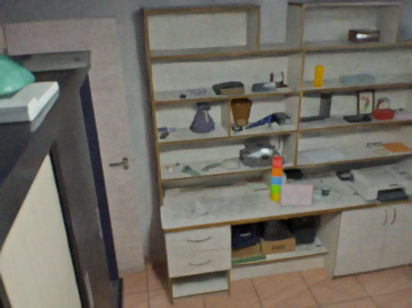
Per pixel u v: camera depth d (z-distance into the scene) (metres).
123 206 3.153
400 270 3.363
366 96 3.191
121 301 2.252
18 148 0.770
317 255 3.371
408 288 3.158
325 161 3.153
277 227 3.253
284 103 3.167
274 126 2.977
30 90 1.095
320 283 3.255
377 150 3.324
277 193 3.026
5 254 0.748
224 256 2.960
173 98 2.748
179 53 2.659
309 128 2.993
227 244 2.921
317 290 3.183
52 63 1.506
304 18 2.649
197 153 3.203
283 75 2.935
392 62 3.195
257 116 3.169
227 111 2.829
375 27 3.051
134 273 3.425
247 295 3.152
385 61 3.181
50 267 1.057
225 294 3.168
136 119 3.007
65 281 1.207
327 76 3.141
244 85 3.035
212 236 2.868
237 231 3.127
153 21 2.744
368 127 3.398
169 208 2.992
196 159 3.223
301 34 2.689
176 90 2.949
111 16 2.691
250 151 3.049
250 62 2.982
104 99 2.785
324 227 3.331
